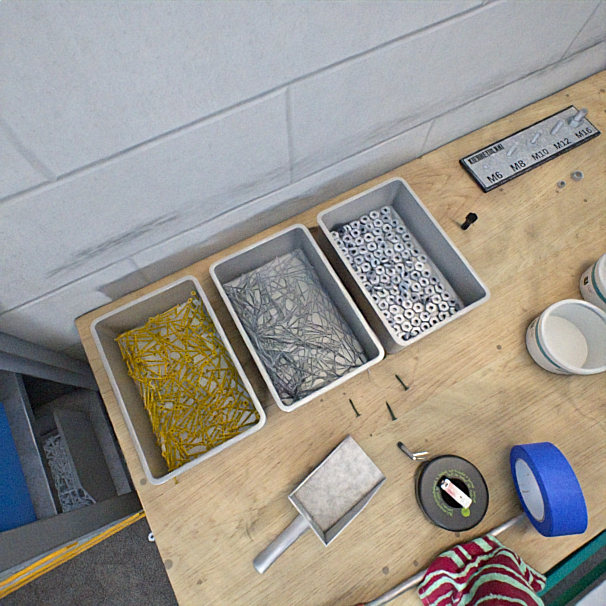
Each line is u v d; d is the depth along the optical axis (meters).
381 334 0.655
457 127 0.800
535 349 0.651
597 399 0.649
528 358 0.672
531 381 0.659
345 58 0.498
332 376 0.651
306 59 0.469
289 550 0.576
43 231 0.496
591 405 0.645
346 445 0.623
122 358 0.657
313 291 0.711
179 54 0.389
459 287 0.688
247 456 0.619
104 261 0.608
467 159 0.797
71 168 0.438
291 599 0.555
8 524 0.543
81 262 0.583
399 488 0.604
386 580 0.563
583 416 0.640
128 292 0.719
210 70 0.420
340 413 0.641
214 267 0.639
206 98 0.447
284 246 0.704
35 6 0.302
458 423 0.636
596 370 0.601
